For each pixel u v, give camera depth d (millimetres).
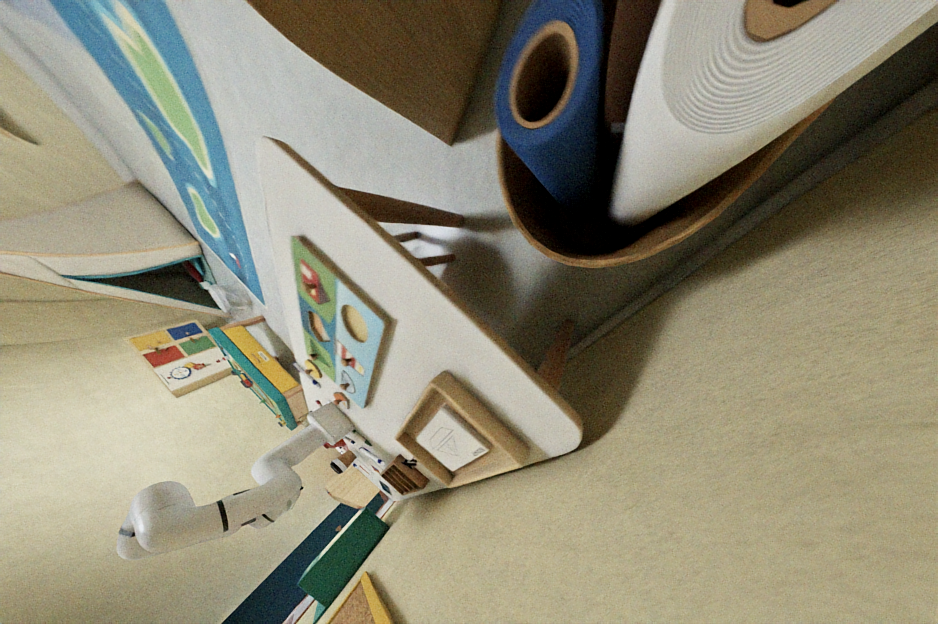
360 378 406
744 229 305
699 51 61
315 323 392
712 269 316
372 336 306
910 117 215
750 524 98
